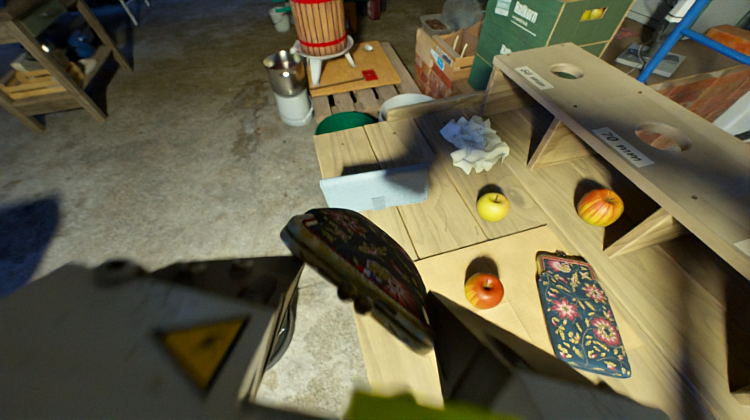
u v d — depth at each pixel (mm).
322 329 1169
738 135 1701
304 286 1288
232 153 1886
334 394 1028
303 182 1696
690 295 430
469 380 85
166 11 3725
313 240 113
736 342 389
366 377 1057
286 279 87
